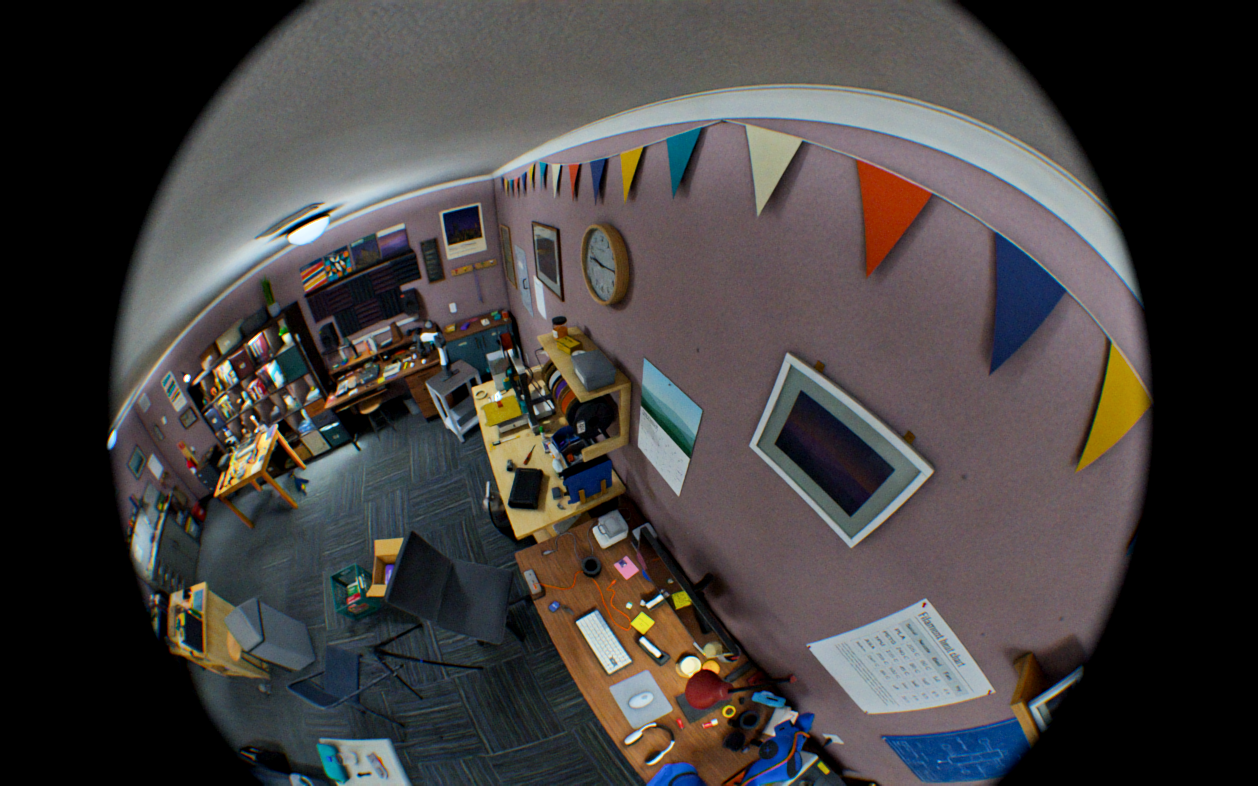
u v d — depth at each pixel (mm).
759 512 741
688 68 250
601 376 1098
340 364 2421
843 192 300
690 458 973
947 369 261
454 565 1518
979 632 179
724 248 559
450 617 1265
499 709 1169
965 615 222
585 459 1311
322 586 1426
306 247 1543
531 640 1580
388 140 357
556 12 105
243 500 1629
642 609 1203
